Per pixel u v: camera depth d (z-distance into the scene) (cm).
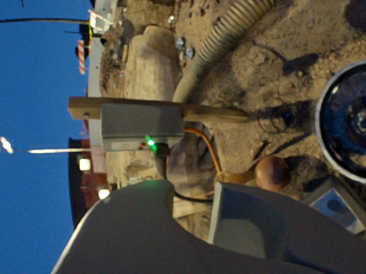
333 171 18.0
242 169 37.0
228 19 17.2
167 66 132.2
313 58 18.5
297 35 16.0
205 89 34.9
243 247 5.3
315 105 20.7
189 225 233.5
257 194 5.5
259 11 15.1
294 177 24.5
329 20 11.9
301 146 23.5
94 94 488.7
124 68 176.6
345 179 16.0
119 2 236.4
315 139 21.1
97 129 549.6
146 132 18.3
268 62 22.4
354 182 14.6
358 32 10.9
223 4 20.0
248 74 26.0
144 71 122.9
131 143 19.3
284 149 26.8
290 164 25.5
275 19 15.4
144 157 103.6
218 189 8.9
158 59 130.4
